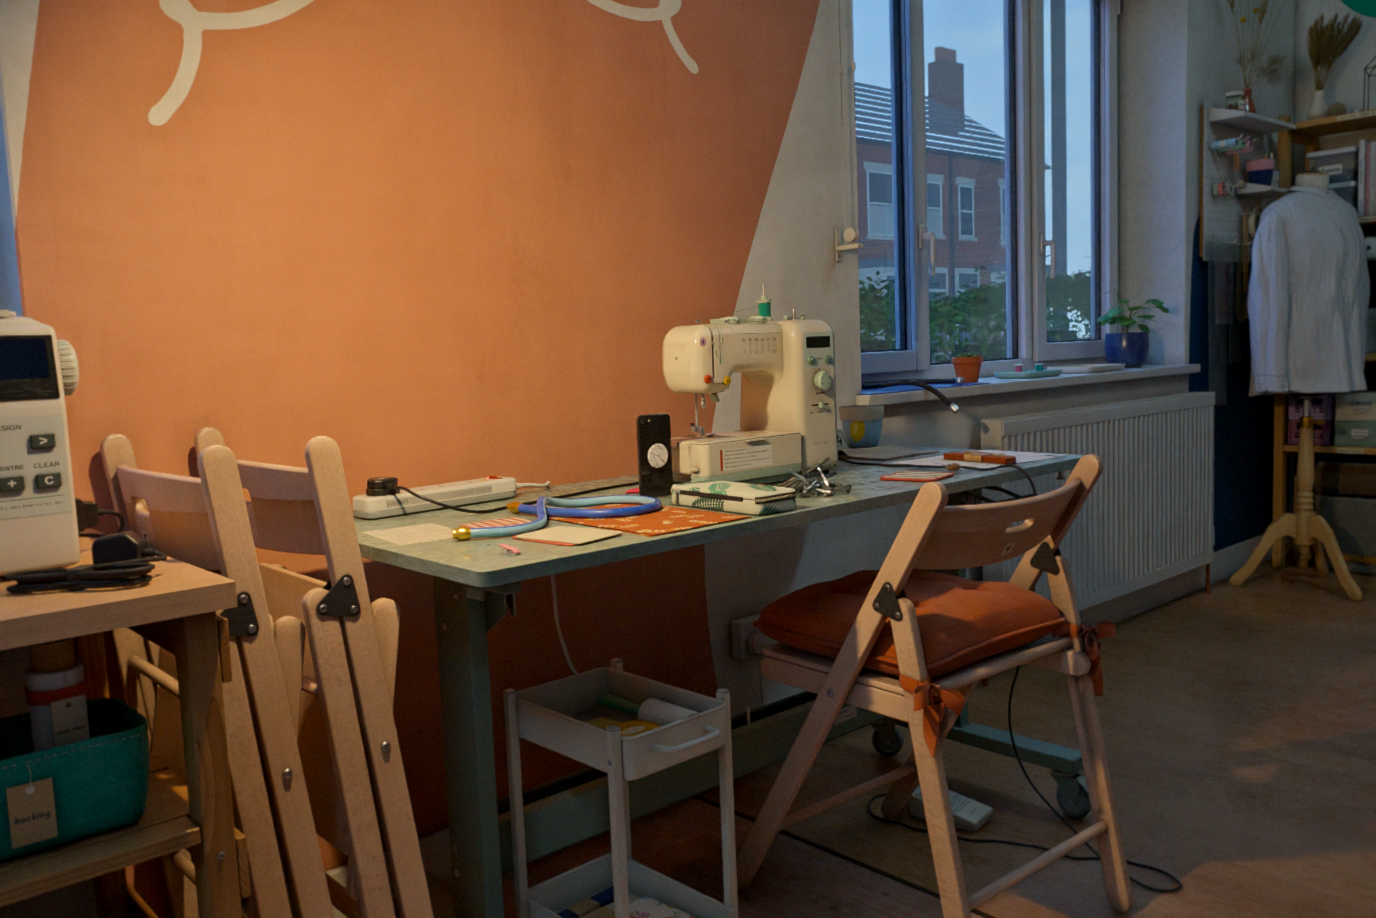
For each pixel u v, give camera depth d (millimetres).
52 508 1224
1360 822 2158
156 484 1354
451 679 1621
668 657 2375
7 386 1191
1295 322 3868
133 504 1445
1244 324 4317
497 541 1453
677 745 1500
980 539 1662
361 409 1878
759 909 1921
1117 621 3700
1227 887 1930
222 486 1270
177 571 1224
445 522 1640
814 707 1780
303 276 1800
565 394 2160
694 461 1828
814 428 1992
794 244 2577
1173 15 3893
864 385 3001
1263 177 4094
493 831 1611
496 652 2082
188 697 1167
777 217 2535
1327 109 4221
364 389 1880
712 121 2386
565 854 2162
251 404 1753
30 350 1208
